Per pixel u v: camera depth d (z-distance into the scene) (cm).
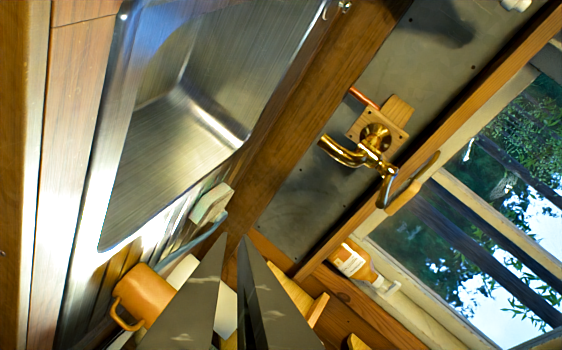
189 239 102.5
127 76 30.4
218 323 109.4
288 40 64.6
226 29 68.4
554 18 53.8
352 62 75.8
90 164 34.9
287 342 11.9
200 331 11.4
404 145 80.0
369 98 79.1
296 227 104.4
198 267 13.5
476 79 68.8
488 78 60.8
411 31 69.9
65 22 22.4
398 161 82.6
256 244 115.3
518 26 62.2
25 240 34.8
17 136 26.1
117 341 105.8
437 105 73.5
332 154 61.6
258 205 105.2
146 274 72.7
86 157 33.9
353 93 76.6
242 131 77.5
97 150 33.9
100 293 66.5
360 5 70.5
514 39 63.6
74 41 24.0
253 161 99.1
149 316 70.0
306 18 61.6
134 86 32.2
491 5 62.7
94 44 25.5
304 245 106.0
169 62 70.7
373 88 77.8
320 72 79.9
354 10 71.4
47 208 34.3
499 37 64.1
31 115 25.2
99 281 62.5
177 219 77.3
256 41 67.1
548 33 54.8
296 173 96.3
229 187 87.4
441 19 66.9
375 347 110.9
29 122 25.4
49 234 37.7
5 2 20.5
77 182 35.5
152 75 68.9
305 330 12.4
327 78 79.7
